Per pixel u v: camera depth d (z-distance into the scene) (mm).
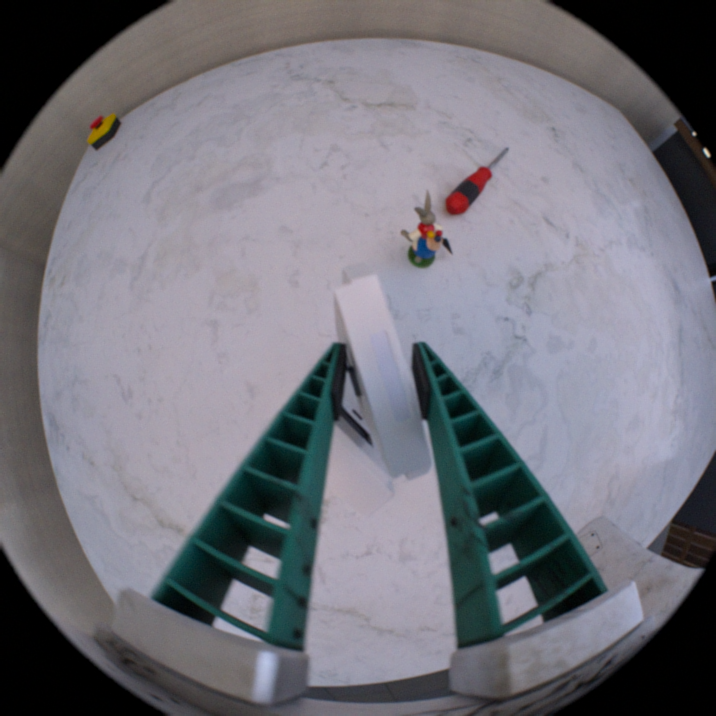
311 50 339
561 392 287
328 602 260
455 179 307
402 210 300
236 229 295
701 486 424
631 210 321
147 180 303
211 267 291
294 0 199
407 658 249
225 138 309
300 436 72
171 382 279
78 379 275
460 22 284
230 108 317
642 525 269
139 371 279
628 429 284
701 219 328
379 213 299
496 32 292
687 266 322
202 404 278
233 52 323
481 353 288
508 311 293
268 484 52
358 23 312
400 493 275
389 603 261
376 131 312
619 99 355
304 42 357
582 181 319
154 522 262
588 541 243
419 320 290
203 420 277
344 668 245
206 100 321
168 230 295
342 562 266
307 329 287
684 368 297
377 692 864
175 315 285
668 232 326
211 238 294
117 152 312
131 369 279
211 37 241
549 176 315
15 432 406
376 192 302
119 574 247
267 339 285
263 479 52
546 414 284
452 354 288
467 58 349
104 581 240
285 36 321
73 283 287
